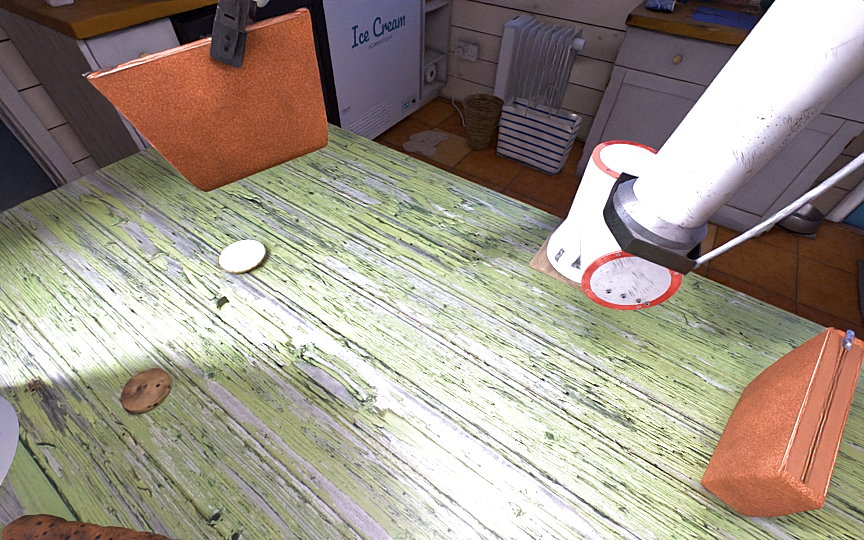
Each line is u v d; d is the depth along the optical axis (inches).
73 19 39.95
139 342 24.39
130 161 37.65
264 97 18.14
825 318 60.91
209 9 50.69
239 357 23.82
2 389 22.20
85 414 21.34
